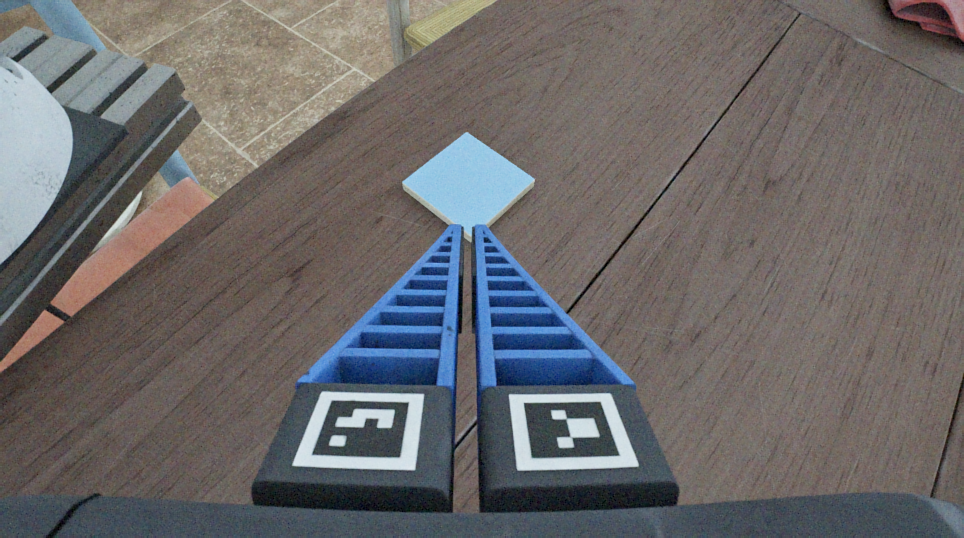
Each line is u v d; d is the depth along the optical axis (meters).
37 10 0.419
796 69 0.337
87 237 0.230
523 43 0.330
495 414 0.077
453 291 0.121
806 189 0.280
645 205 0.267
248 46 1.447
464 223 0.248
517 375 0.094
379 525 0.052
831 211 0.273
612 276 0.245
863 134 0.308
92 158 0.209
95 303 0.223
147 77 0.245
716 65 0.332
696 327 0.233
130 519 0.050
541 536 0.052
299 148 0.276
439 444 0.070
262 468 0.064
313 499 0.063
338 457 0.066
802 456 0.205
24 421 0.194
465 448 0.202
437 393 0.081
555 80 0.313
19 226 0.183
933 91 0.337
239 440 0.198
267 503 0.063
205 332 0.220
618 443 0.070
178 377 0.209
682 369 0.223
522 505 0.064
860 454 0.205
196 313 0.224
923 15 0.379
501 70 0.315
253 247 0.243
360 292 0.234
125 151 0.236
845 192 0.281
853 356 0.229
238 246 0.243
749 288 0.245
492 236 0.167
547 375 0.095
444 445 0.071
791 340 0.232
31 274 0.211
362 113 0.291
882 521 0.053
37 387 0.202
